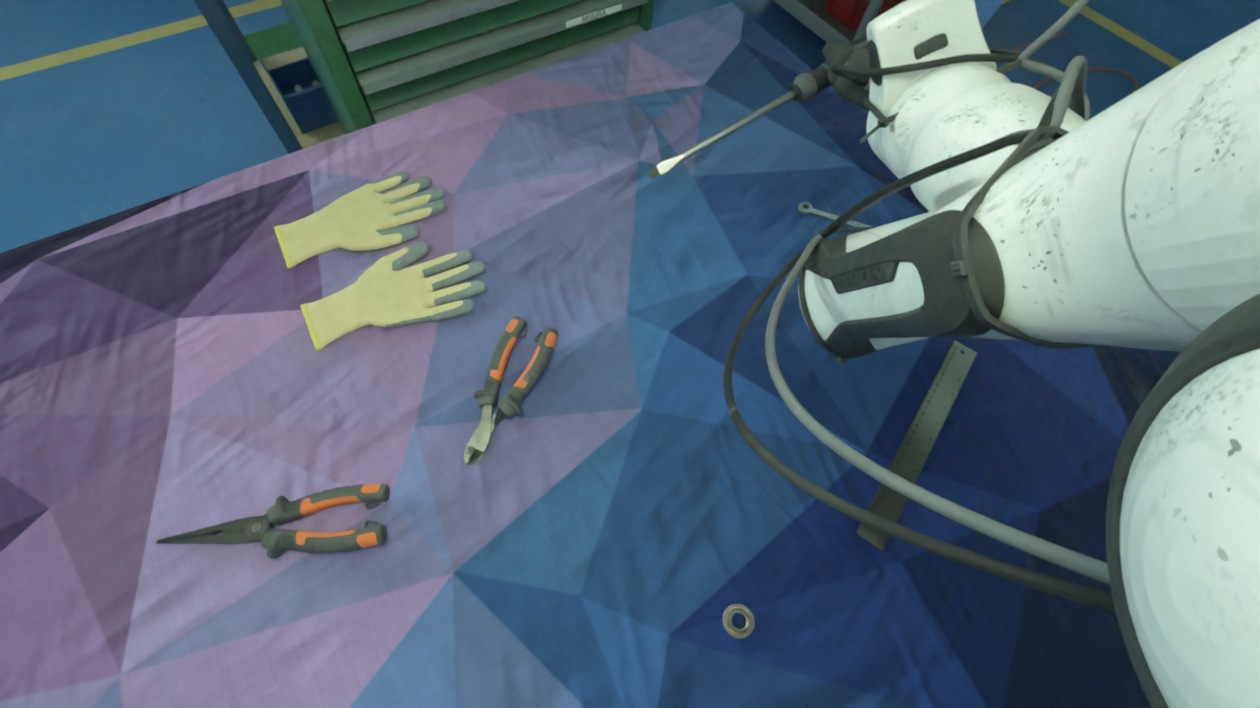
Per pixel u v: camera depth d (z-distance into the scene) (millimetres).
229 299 705
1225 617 69
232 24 1638
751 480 617
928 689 525
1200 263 152
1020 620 557
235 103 1962
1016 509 612
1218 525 71
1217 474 74
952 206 253
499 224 782
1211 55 159
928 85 374
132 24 2157
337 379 657
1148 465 89
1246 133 134
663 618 546
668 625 543
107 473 593
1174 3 2531
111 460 600
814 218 811
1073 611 563
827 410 662
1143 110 175
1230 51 150
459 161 839
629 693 514
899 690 524
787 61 992
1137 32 2404
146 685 502
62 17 2162
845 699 518
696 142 880
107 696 497
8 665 506
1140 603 87
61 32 2117
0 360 652
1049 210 205
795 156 873
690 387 670
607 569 566
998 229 225
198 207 776
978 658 539
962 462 637
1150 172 163
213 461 604
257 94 1352
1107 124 191
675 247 774
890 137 398
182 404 634
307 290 716
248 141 1873
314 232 750
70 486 585
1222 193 140
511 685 513
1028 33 2367
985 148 268
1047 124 245
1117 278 185
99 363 655
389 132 864
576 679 518
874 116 418
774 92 948
